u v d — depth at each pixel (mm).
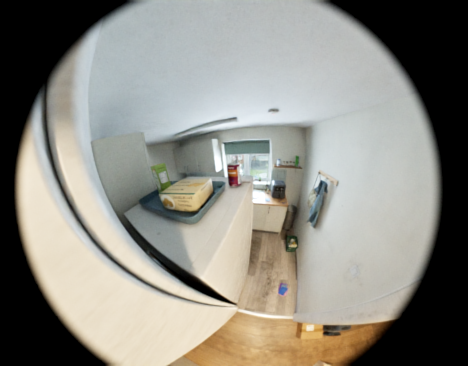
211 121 1157
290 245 1490
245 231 482
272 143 1764
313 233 1062
